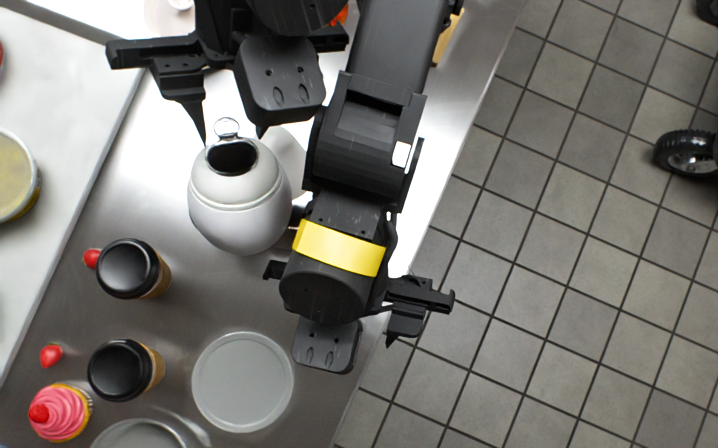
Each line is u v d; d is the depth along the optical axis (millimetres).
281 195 525
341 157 411
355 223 436
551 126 1750
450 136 813
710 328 1707
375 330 779
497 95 1752
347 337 487
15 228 766
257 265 780
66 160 779
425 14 394
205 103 801
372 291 512
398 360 1651
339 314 451
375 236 458
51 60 793
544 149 1741
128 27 807
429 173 806
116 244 668
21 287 758
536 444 1645
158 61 420
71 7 806
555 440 1649
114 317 763
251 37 376
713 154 1492
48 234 767
